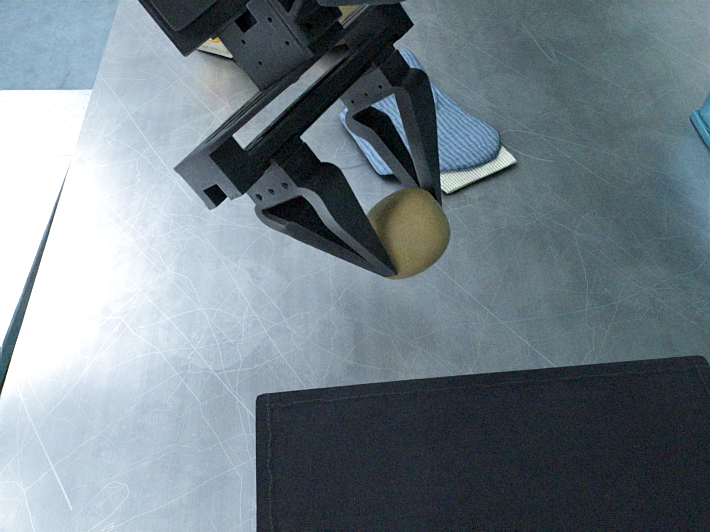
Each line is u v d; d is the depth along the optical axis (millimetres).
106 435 346
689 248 429
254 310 397
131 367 371
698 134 501
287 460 336
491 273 415
